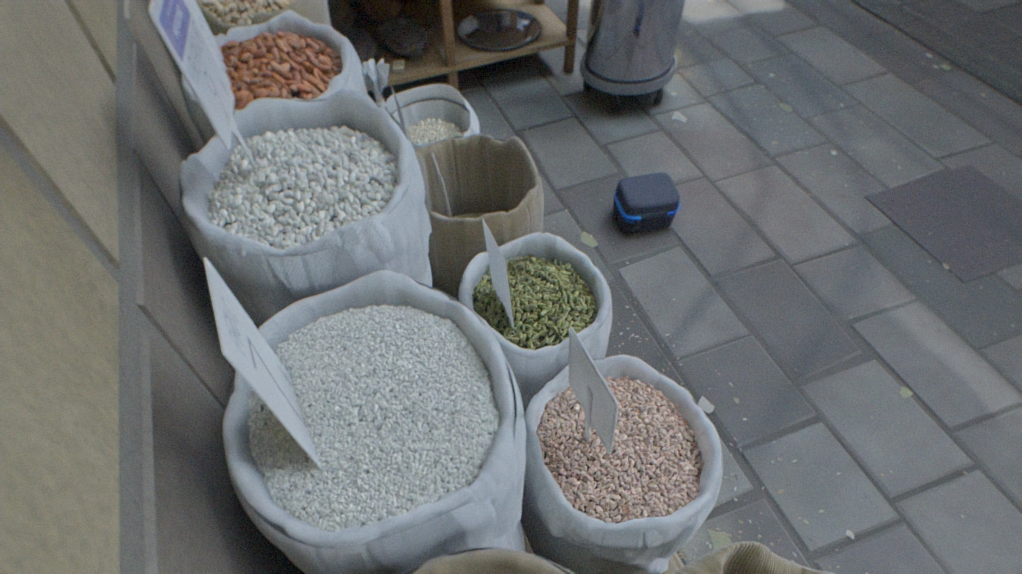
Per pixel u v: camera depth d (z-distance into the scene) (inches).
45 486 10.59
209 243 21.10
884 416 53.95
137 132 23.83
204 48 21.11
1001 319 59.65
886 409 54.35
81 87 18.94
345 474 17.51
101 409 13.49
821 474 51.00
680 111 82.29
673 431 29.29
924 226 67.43
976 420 53.57
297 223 22.36
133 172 21.81
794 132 78.53
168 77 33.48
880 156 75.04
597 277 35.29
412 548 16.31
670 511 27.54
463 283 35.29
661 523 25.76
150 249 20.46
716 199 71.60
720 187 73.05
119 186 19.84
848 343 58.73
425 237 25.53
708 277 64.77
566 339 32.50
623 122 81.41
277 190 22.91
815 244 66.68
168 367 18.39
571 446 28.71
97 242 16.40
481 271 37.12
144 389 16.30
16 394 10.64
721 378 57.07
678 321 61.22
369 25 89.37
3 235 11.89
